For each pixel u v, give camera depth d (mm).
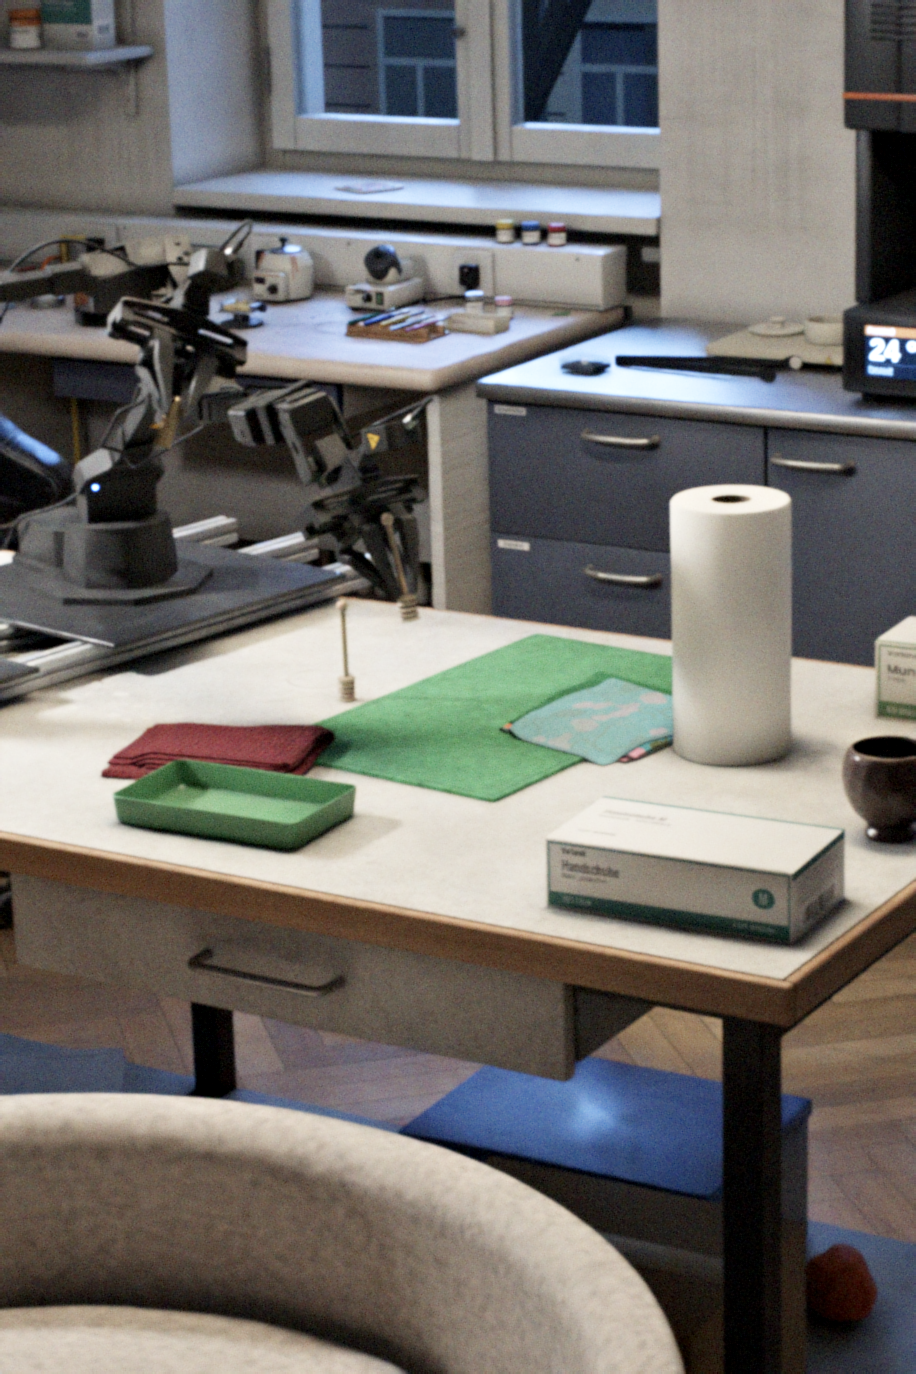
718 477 5295
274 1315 2953
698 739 3268
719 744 3258
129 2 6446
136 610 3761
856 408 5164
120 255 3472
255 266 6281
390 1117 4559
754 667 3235
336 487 3274
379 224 6522
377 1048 4795
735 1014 2740
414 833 3099
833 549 5218
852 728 3372
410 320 5910
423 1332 2850
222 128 6634
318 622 3825
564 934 2833
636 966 2780
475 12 6375
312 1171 2893
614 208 6062
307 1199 2900
